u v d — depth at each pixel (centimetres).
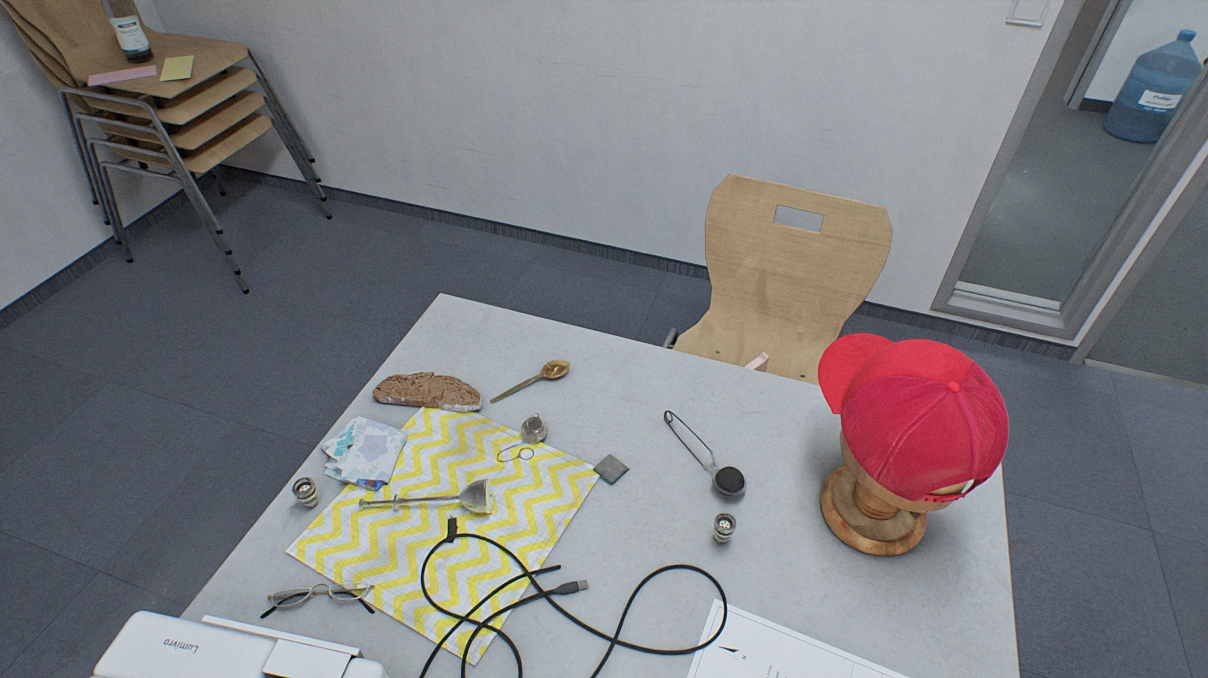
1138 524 181.7
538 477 101.5
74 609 160.8
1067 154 328.6
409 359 119.0
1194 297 251.3
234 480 187.6
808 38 188.0
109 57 218.9
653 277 254.5
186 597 163.4
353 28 232.6
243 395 210.0
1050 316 222.6
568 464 103.2
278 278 251.3
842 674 81.9
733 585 90.0
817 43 188.0
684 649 83.5
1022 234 278.9
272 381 214.4
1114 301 207.0
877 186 209.3
